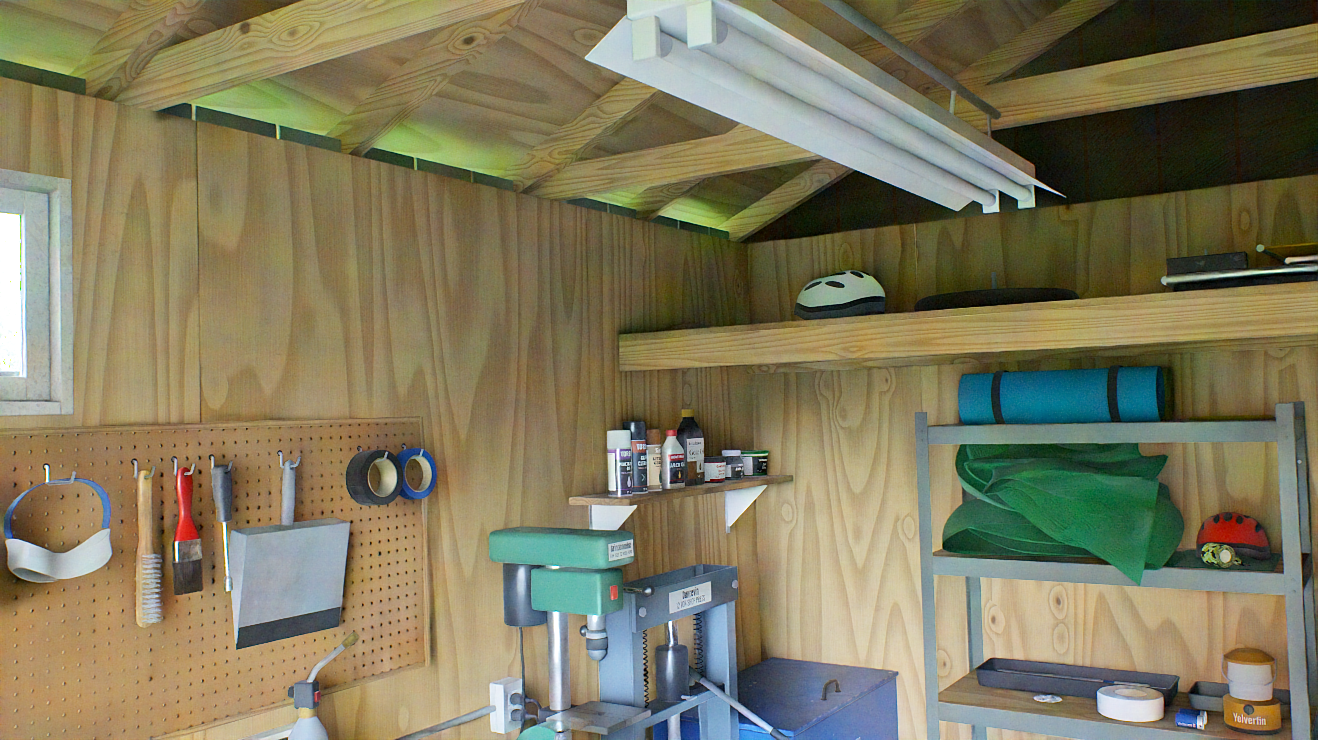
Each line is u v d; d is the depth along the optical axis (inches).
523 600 95.83
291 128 94.19
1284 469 102.55
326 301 91.79
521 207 113.21
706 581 112.63
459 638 102.92
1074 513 112.74
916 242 139.72
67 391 73.46
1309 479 115.72
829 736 122.38
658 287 133.91
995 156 68.74
